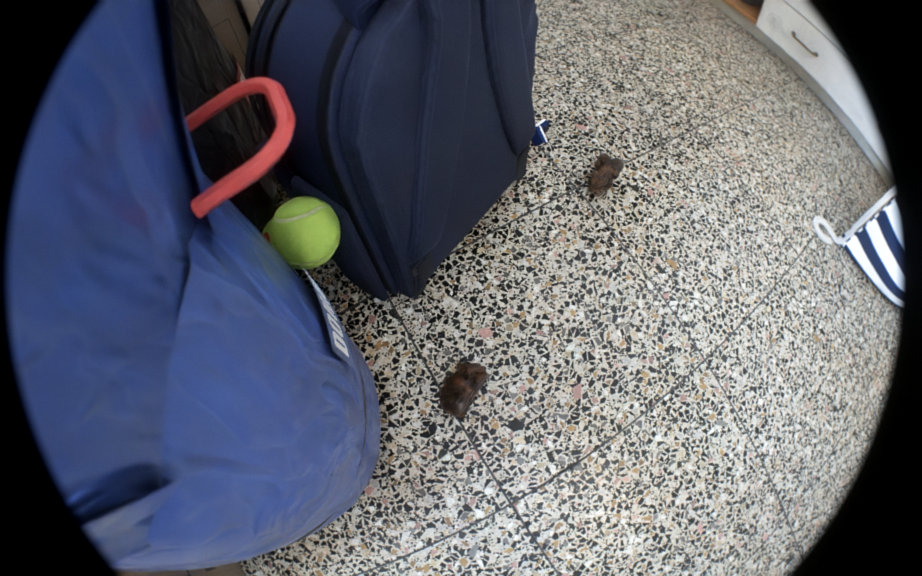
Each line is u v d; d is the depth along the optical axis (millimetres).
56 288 53
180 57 305
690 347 512
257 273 203
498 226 608
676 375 497
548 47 799
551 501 444
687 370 498
